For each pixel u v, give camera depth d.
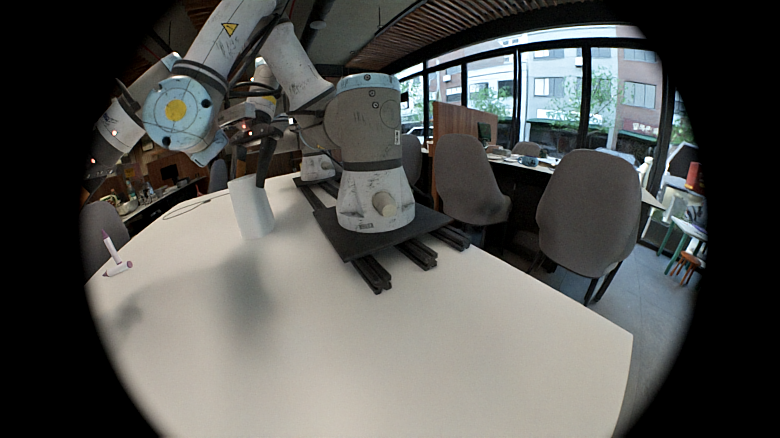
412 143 1.403
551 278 1.107
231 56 0.115
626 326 0.608
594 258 0.549
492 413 0.083
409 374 0.117
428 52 3.069
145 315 0.122
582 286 0.978
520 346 0.124
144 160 3.176
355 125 0.218
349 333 0.150
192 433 0.050
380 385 0.110
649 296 0.699
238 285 0.197
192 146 0.114
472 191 0.986
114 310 0.106
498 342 0.131
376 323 0.160
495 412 0.084
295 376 0.111
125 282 0.159
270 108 0.300
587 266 0.582
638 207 0.357
